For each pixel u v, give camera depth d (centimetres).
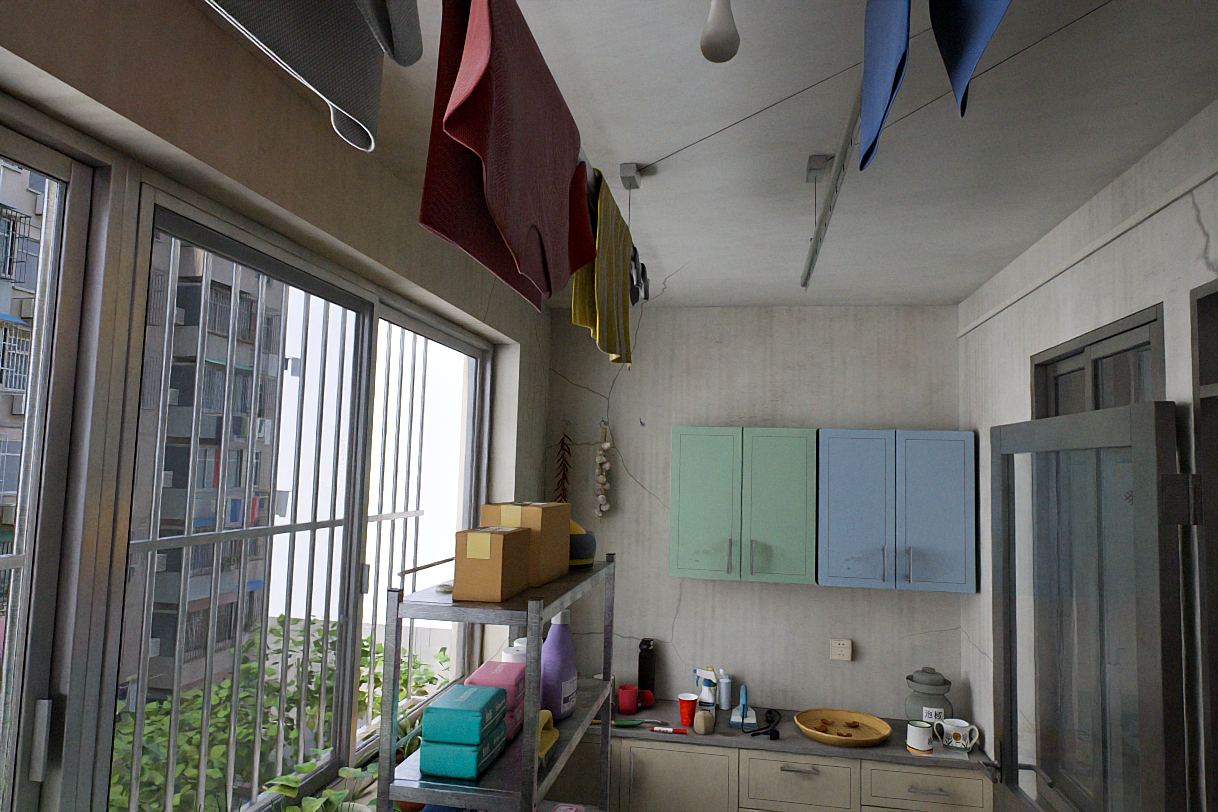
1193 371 155.2
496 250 100.7
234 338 156.5
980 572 293.6
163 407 137.9
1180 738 149.4
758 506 309.2
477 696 159.8
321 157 167.1
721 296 328.1
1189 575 155.6
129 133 120.2
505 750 165.8
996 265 268.5
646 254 267.8
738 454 312.3
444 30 83.2
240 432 159.0
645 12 126.4
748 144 175.9
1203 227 152.5
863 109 84.5
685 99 155.5
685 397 348.3
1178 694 150.1
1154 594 153.6
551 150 110.1
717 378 346.4
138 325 131.2
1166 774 149.2
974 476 295.5
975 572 300.0
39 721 116.8
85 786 122.5
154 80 120.1
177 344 141.1
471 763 149.0
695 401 347.3
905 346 332.9
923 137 169.6
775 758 286.9
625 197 212.5
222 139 135.7
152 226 134.2
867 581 299.3
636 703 317.6
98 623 124.5
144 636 134.2
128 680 130.8
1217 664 148.4
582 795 298.6
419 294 228.2
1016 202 207.3
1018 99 151.5
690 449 316.0
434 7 126.8
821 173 182.7
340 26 60.5
